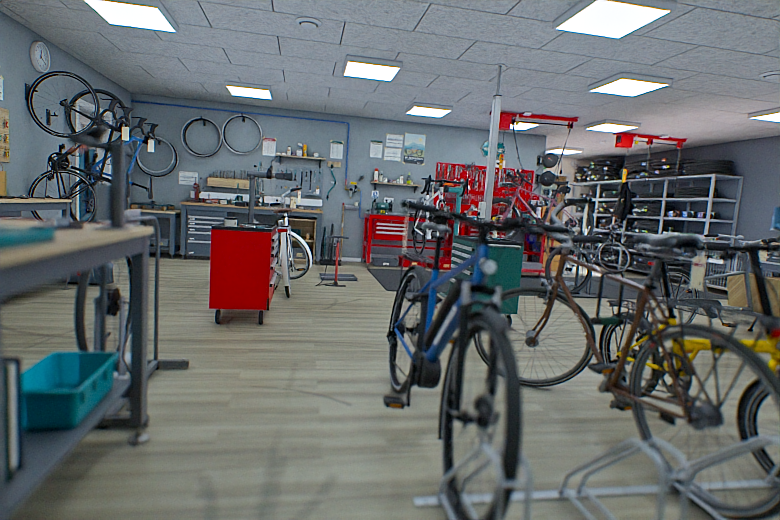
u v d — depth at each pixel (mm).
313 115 8149
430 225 2379
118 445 1918
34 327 3398
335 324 4061
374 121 8352
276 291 5327
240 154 8005
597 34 3747
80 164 9465
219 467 1813
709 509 1683
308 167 8236
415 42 4402
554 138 9206
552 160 8834
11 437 1226
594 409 2616
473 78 5457
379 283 6359
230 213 7797
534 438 2226
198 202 7358
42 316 3691
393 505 1655
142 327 1891
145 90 7353
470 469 1920
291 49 4857
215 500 1616
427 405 2518
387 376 2906
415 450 2041
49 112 5200
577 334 4294
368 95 6665
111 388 1833
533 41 4172
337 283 5982
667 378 3232
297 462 1885
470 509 1590
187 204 7270
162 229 7917
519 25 3841
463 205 8816
